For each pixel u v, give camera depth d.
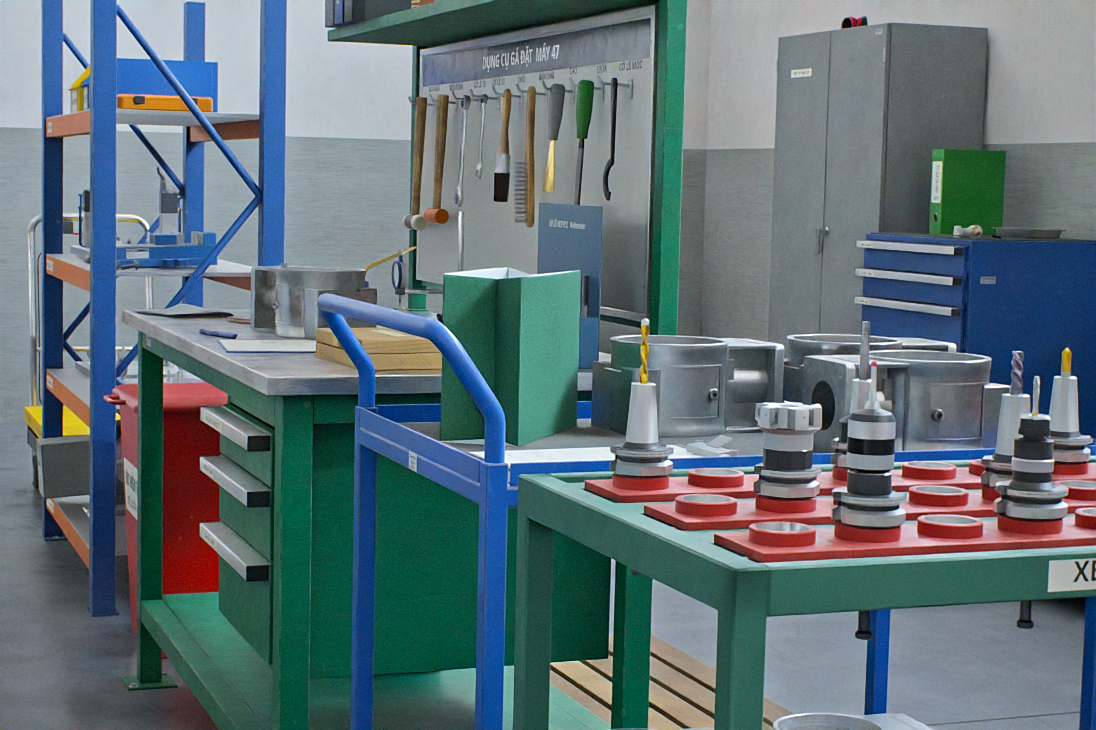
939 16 7.938
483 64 4.060
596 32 3.473
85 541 5.257
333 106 9.311
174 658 3.963
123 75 5.330
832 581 1.542
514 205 3.892
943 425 2.588
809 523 1.761
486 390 2.277
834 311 7.816
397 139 9.438
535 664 1.970
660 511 1.770
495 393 2.681
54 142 6.021
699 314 10.098
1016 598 1.605
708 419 2.776
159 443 4.351
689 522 1.718
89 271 5.102
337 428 3.110
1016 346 6.740
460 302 2.646
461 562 3.206
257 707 3.507
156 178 9.050
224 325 3.973
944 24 7.904
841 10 8.693
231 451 3.390
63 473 5.786
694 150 9.998
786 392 2.918
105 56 4.940
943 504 1.834
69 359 8.990
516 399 2.616
